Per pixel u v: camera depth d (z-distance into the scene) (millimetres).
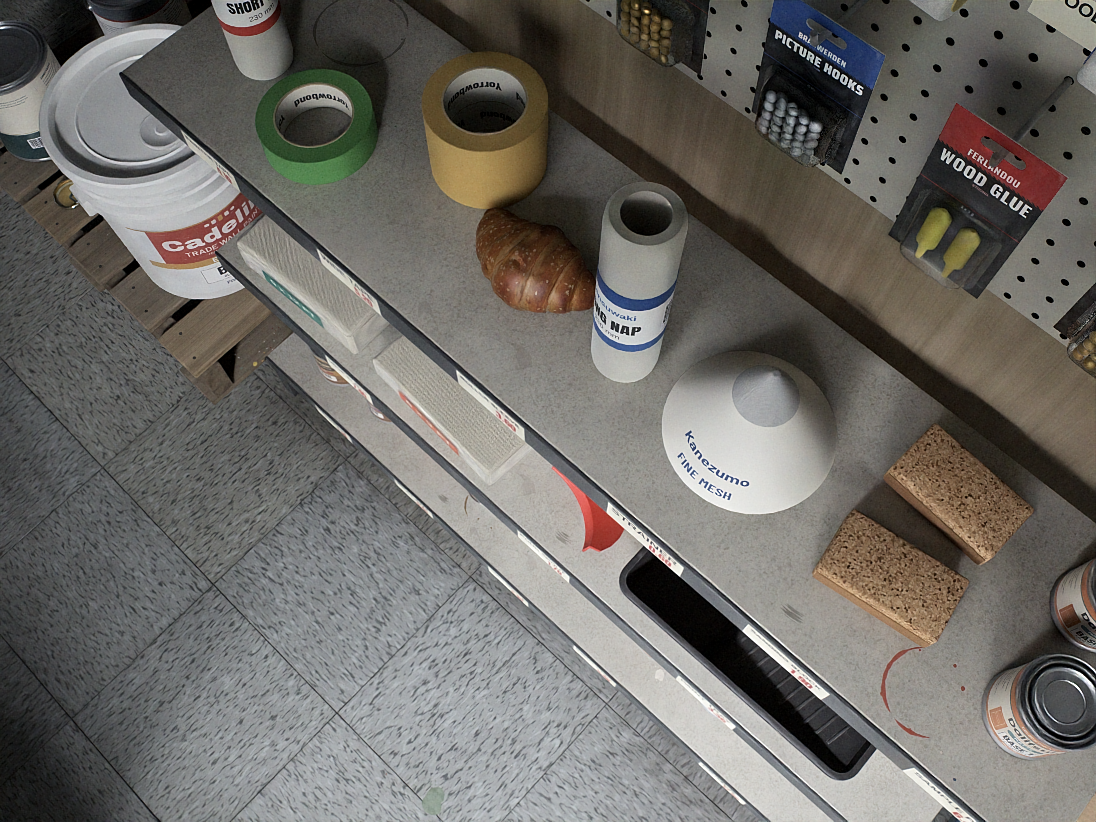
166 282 1780
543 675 1690
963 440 926
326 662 1698
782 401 837
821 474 906
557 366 955
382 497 1808
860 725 844
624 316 828
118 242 1870
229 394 1885
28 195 1930
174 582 1749
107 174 1502
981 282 695
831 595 872
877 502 904
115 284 1854
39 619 1724
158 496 1809
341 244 1006
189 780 1625
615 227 743
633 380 941
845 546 859
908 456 889
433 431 1318
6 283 1976
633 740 1650
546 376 951
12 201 2050
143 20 1878
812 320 973
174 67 1092
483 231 979
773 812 1485
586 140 1054
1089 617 811
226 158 1046
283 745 1646
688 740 1525
